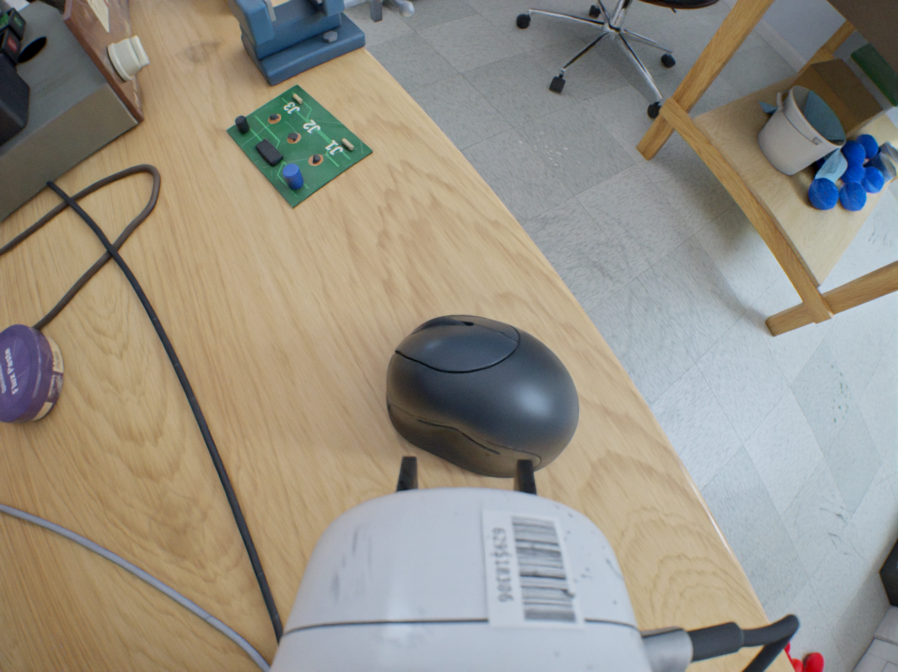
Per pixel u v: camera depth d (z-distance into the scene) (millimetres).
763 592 925
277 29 222
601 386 214
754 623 185
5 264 200
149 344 199
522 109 1248
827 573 946
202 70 250
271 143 233
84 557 164
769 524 980
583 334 220
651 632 68
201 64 252
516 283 224
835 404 1097
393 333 212
